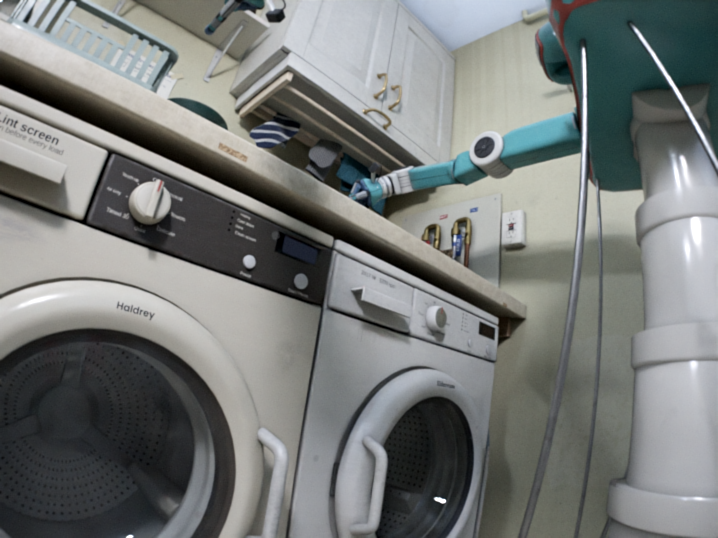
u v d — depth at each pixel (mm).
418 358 845
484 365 1036
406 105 1420
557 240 1183
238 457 502
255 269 593
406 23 1489
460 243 1331
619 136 469
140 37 487
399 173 1133
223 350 511
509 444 1107
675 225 349
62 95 426
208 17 1106
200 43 1196
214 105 1230
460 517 846
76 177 421
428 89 1539
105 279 446
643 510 284
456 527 831
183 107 531
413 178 1109
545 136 816
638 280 975
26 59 354
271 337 606
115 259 455
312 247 670
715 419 272
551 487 979
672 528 255
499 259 1303
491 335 1064
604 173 560
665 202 359
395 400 721
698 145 358
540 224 1239
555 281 1154
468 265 1379
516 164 912
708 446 269
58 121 405
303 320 651
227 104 1264
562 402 1036
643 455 320
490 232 1351
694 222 334
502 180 1389
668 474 287
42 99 432
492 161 908
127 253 467
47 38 391
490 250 1332
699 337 297
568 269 1133
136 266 474
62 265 409
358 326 734
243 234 583
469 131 1563
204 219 541
